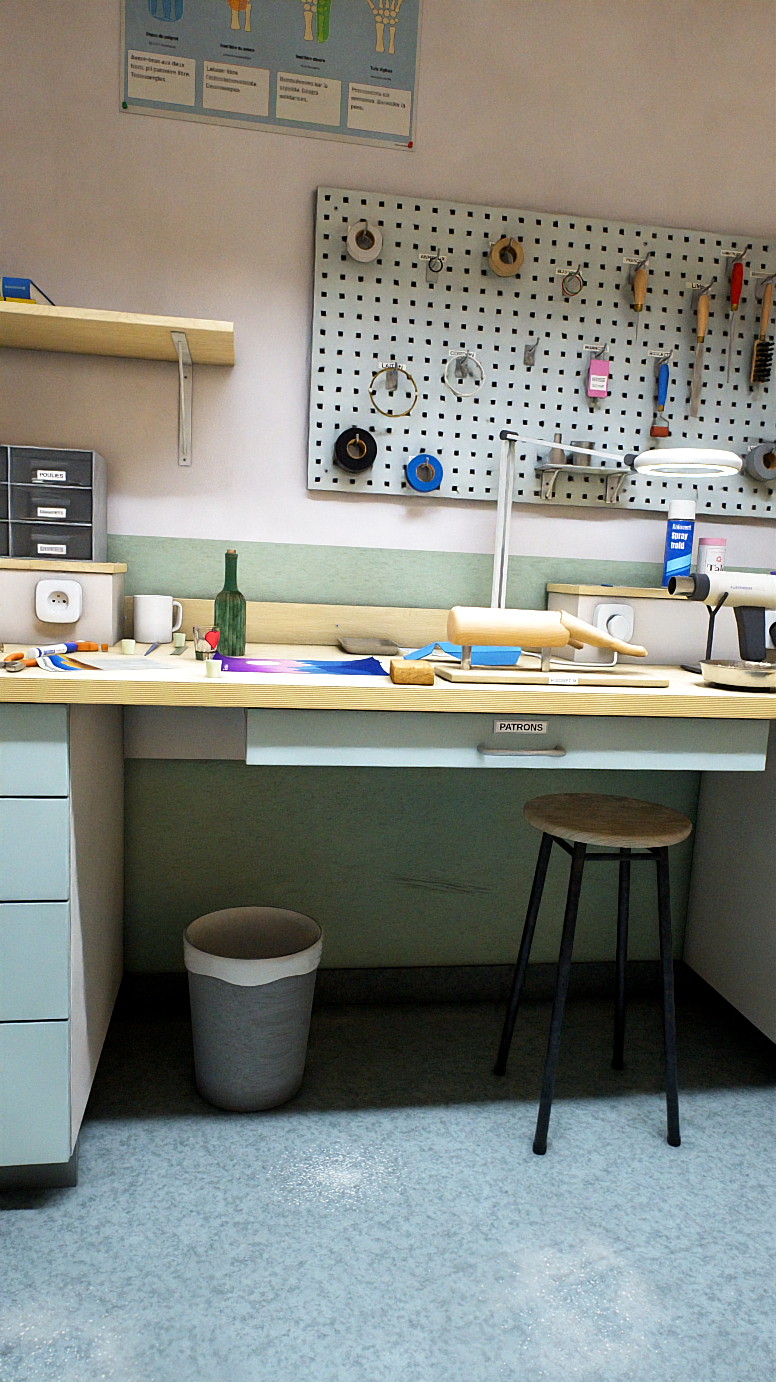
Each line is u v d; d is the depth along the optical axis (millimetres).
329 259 1915
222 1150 1627
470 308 1977
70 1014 1419
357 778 2117
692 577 1778
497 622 1492
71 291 1865
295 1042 1762
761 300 2081
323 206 1898
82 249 1856
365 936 2179
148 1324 1251
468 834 2182
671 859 2279
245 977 1670
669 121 2007
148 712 1988
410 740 1421
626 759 1484
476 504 2066
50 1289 1302
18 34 1781
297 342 1951
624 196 2015
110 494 1936
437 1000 2221
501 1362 1218
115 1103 1751
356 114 1900
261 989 1688
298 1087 1812
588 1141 1704
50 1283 1313
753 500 2148
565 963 1645
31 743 1329
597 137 1987
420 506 2046
